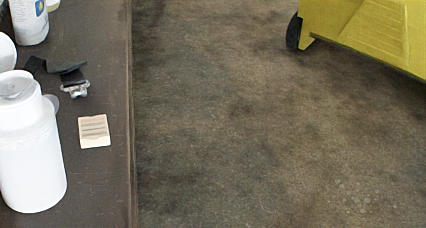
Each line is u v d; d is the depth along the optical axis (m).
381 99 2.082
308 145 1.867
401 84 2.173
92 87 0.566
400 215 1.649
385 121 1.981
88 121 0.516
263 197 1.695
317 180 1.749
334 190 1.720
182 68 2.186
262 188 1.721
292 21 2.168
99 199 0.455
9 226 0.435
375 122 1.974
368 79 2.181
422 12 1.764
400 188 1.732
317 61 2.258
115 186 0.466
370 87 2.139
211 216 1.640
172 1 2.636
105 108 0.540
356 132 1.926
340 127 1.943
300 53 2.299
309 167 1.791
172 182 1.736
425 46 1.840
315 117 1.979
